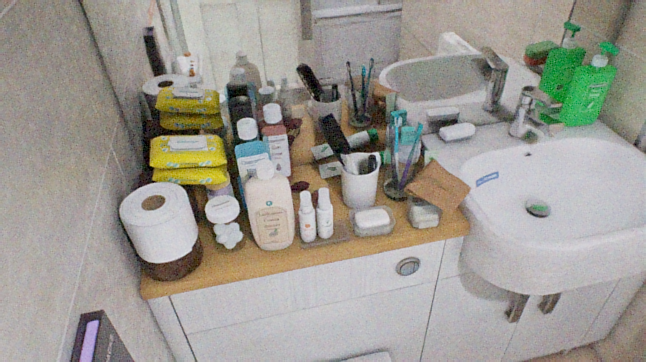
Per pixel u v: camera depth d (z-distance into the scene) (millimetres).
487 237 943
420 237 971
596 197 1153
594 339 1576
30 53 584
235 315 1018
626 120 1159
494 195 1170
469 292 1188
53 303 532
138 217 805
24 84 553
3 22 528
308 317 1089
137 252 860
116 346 628
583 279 966
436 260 1063
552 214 1141
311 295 1036
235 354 1116
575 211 1141
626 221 1067
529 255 902
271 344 1126
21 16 577
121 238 827
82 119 732
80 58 772
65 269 579
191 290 908
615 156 1139
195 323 1002
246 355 1131
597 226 1085
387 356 1251
